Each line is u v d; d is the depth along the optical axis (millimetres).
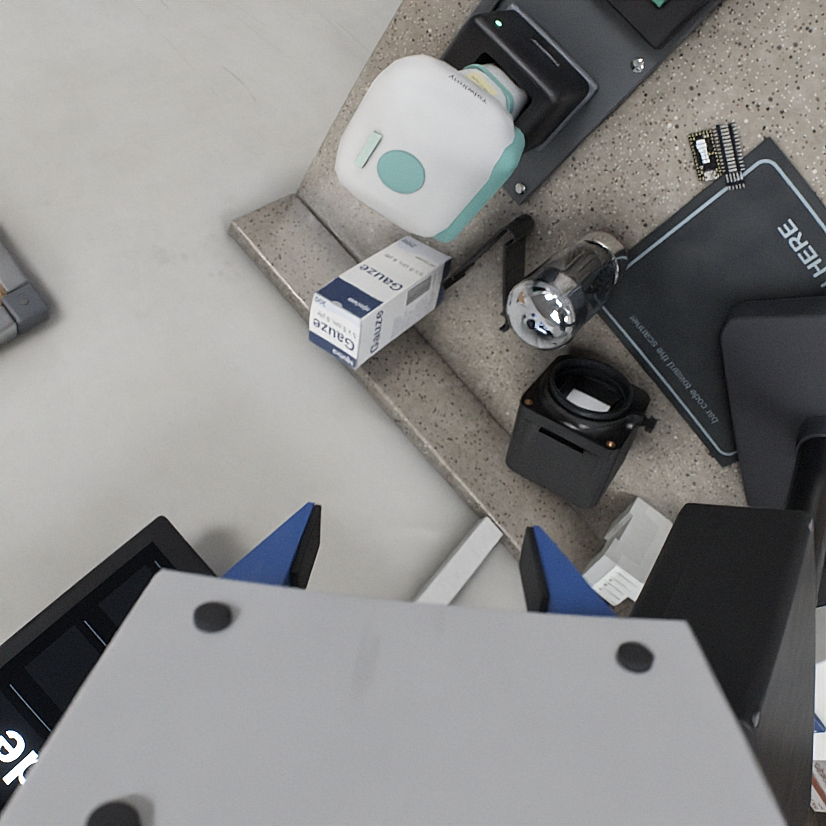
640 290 484
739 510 229
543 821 67
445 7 444
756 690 164
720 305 450
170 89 653
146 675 81
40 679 328
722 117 377
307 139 725
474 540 590
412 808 67
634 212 454
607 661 95
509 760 75
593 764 75
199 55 697
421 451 617
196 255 585
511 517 620
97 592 366
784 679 187
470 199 327
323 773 71
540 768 74
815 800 596
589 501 521
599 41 390
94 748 68
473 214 339
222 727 75
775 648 174
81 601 359
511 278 525
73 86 589
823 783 582
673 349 494
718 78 364
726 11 337
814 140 349
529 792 71
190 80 673
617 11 360
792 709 208
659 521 591
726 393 486
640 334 506
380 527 567
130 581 379
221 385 546
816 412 403
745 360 425
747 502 495
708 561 214
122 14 664
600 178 454
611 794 71
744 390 437
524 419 511
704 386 495
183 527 480
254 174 662
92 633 354
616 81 400
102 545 443
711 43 354
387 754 75
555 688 88
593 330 534
